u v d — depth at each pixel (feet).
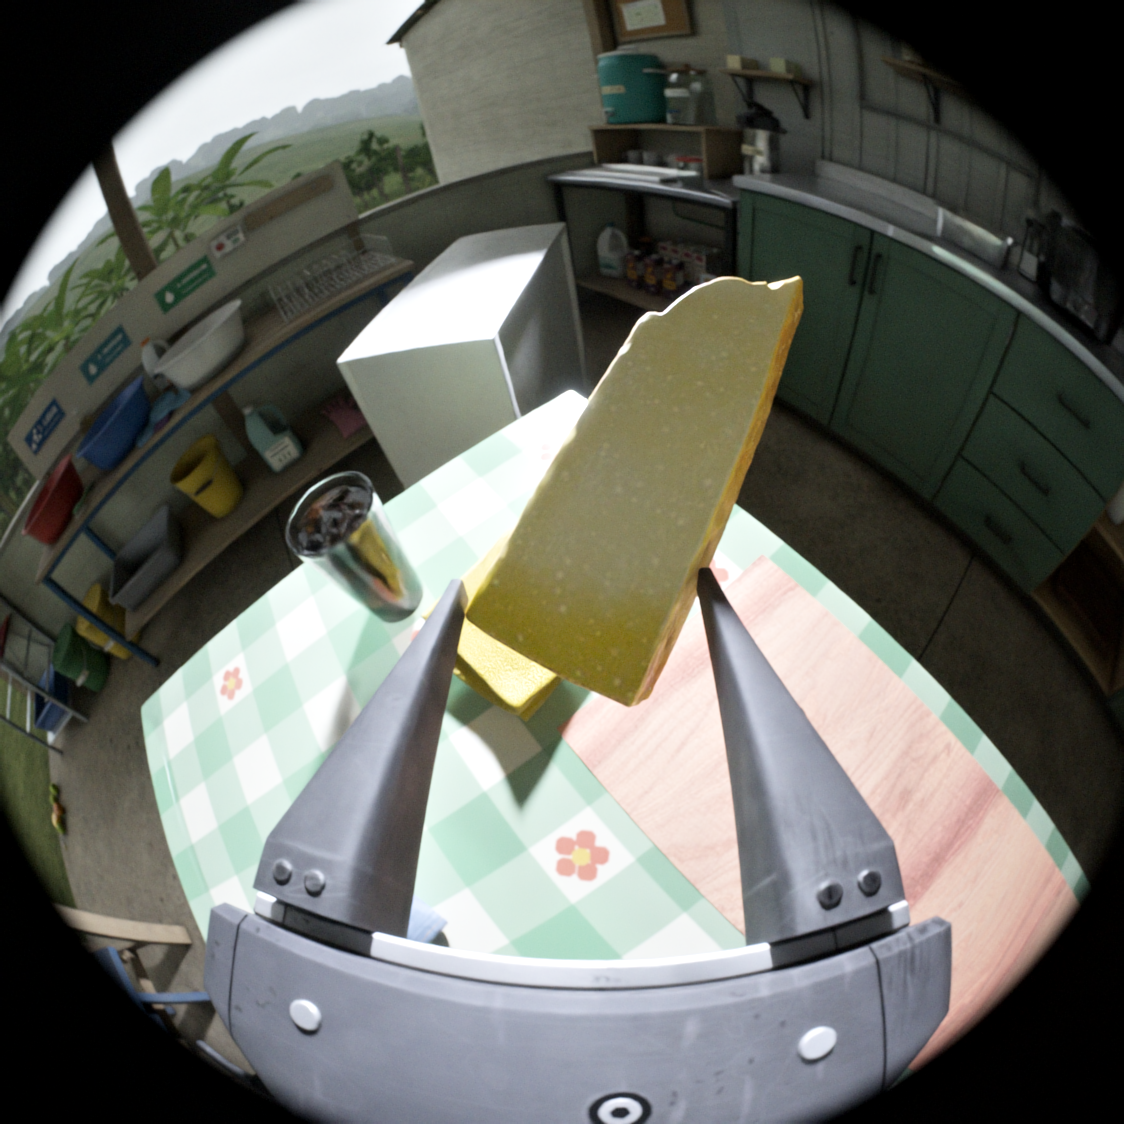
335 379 5.795
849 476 4.574
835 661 1.169
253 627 1.536
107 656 4.650
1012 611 3.260
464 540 1.610
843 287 3.265
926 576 3.735
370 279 3.814
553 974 0.171
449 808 1.105
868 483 4.483
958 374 2.740
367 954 0.175
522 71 5.323
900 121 2.126
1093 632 2.320
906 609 3.601
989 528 3.109
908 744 0.979
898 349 3.183
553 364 3.891
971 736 0.925
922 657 3.310
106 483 2.892
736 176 3.190
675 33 2.924
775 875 0.185
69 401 2.814
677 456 0.434
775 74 2.506
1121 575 2.404
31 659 3.543
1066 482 2.099
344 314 5.223
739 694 0.293
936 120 1.680
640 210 6.487
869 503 4.332
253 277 3.979
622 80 3.703
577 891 0.943
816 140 3.288
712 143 3.888
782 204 3.098
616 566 0.417
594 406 0.472
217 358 3.278
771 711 0.272
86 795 3.271
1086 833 1.491
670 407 0.451
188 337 3.477
